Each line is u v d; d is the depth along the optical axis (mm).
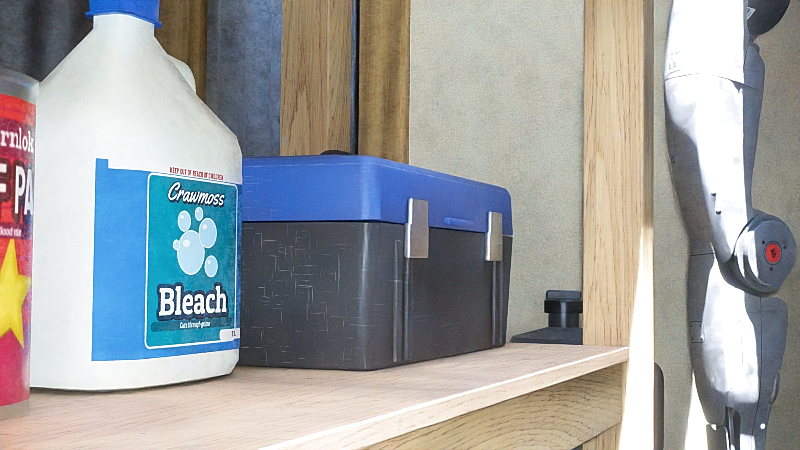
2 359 632
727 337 1306
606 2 1364
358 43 2085
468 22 2019
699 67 1298
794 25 1814
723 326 1308
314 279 978
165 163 800
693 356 1353
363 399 757
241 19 1679
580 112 1937
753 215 1320
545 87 1962
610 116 1357
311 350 980
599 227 1356
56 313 762
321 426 624
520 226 1968
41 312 767
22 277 655
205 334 845
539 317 1949
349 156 980
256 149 1732
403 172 1021
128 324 768
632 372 1335
